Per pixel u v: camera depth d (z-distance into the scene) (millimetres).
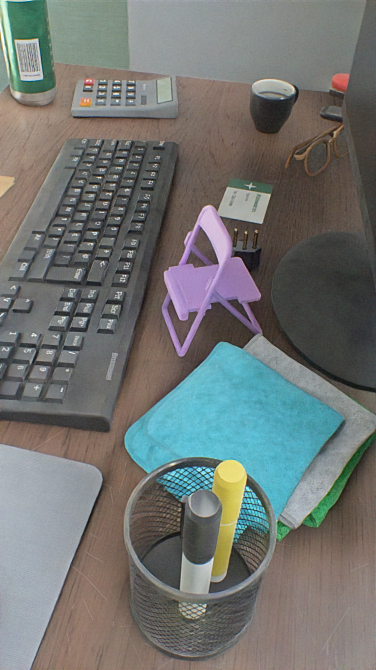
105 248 610
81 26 1744
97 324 533
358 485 451
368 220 533
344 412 460
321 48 1231
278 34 1225
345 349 532
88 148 761
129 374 519
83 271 580
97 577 395
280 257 643
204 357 536
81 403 470
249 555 410
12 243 626
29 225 643
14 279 577
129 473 451
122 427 480
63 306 544
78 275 575
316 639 373
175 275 528
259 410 457
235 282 525
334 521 430
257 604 387
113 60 1798
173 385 512
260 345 507
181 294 511
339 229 684
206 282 523
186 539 299
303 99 922
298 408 456
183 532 302
